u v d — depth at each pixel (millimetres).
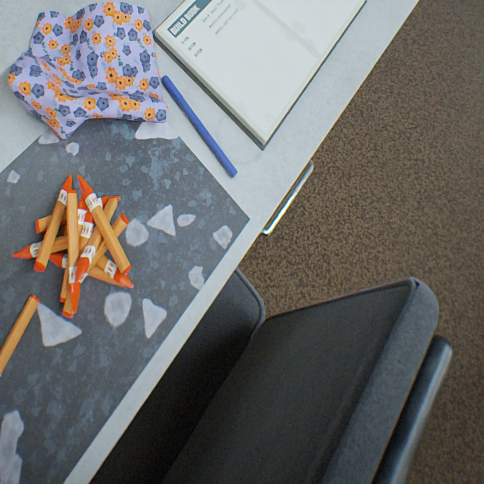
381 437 287
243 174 522
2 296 436
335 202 1317
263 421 399
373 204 1325
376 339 329
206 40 592
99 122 535
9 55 569
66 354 418
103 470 608
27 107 499
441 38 1665
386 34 646
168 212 491
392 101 1509
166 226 484
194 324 441
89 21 568
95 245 422
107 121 537
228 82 564
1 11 601
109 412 400
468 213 1340
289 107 557
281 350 489
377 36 642
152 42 593
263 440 369
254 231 491
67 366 414
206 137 530
